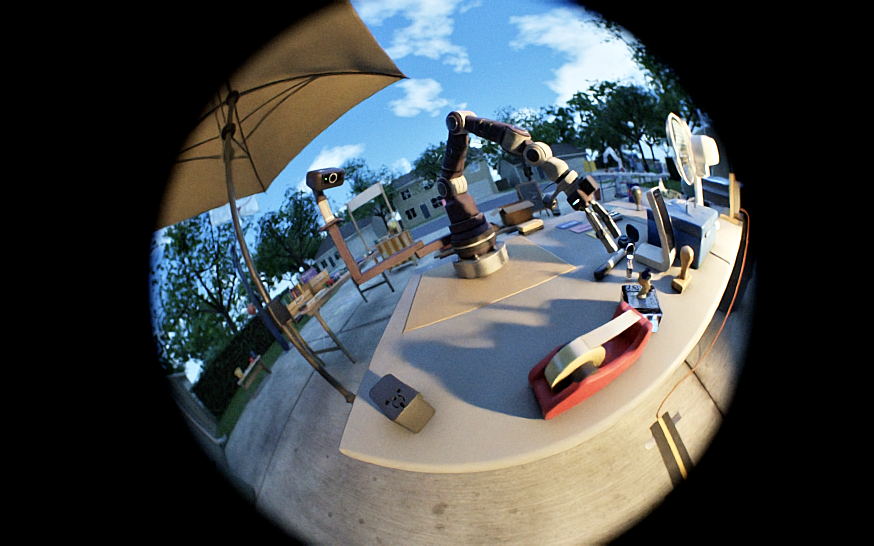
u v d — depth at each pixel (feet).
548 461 1.301
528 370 0.656
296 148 2.681
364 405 0.754
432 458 0.432
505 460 0.358
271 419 2.789
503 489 1.140
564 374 0.410
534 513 0.583
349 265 1.375
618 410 0.298
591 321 0.694
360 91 2.178
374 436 0.561
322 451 2.024
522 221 6.722
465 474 1.548
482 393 0.649
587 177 0.616
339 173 1.050
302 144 2.698
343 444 0.513
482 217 1.533
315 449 2.038
